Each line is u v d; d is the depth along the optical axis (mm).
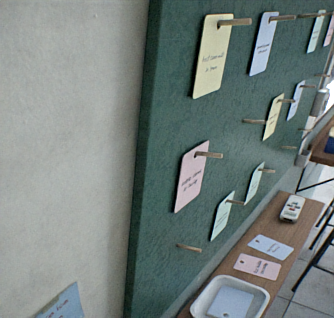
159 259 545
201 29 395
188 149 484
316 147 1648
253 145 750
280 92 776
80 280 411
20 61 243
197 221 628
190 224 603
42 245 333
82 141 327
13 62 239
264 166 911
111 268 464
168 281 619
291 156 1201
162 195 469
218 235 784
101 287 460
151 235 487
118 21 308
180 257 624
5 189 273
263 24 533
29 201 298
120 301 526
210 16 392
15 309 333
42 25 246
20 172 279
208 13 395
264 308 816
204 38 399
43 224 323
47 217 324
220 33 427
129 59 339
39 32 247
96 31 291
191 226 611
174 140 440
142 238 467
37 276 343
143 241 473
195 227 631
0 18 219
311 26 796
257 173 855
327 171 3601
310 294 2105
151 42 340
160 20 328
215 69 452
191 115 453
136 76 358
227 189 709
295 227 1143
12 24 228
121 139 377
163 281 597
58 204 331
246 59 539
